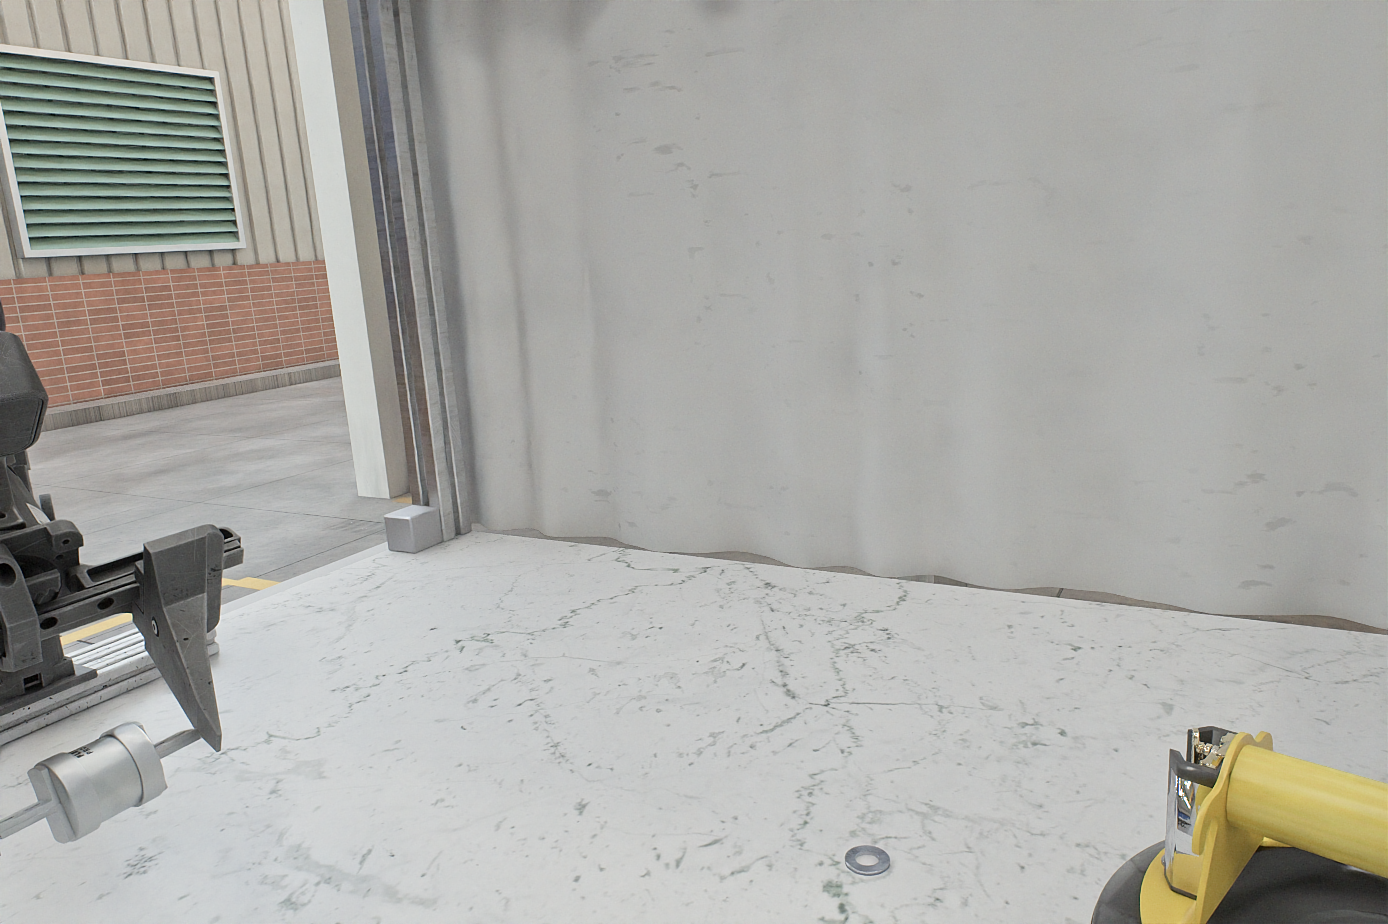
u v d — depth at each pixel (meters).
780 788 0.508
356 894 0.445
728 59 0.793
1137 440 0.704
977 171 0.710
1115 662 0.626
